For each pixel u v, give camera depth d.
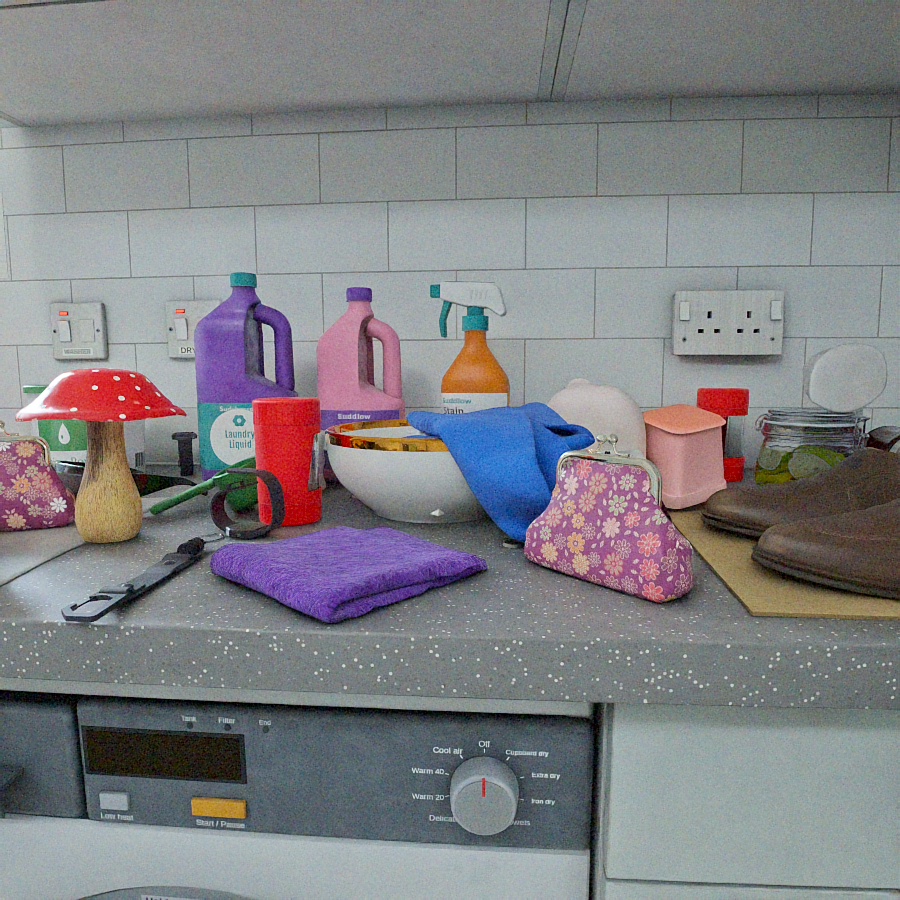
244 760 0.450
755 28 0.688
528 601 0.408
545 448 0.544
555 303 0.922
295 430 0.594
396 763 0.441
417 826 0.446
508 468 0.510
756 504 0.534
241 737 0.448
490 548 0.529
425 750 0.438
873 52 0.736
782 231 0.885
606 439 0.439
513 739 0.432
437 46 0.730
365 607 0.387
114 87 0.825
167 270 0.962
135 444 0.846
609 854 0.409
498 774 0.419
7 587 0.436
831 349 0.673
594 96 0.869
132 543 0.548
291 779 0.449
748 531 0.530
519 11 0.657
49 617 0.383
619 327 0.919
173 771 0.455
